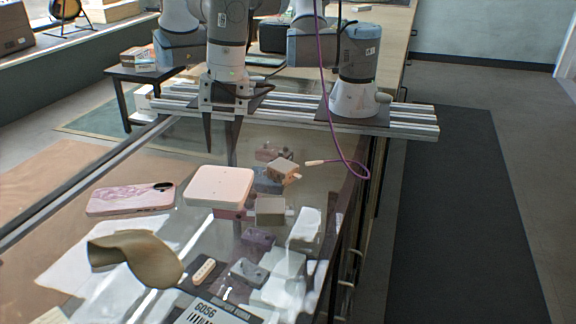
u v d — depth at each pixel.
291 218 1.389
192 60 0.932
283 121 0.990
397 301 1.676
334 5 2.442
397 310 1.637
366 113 0.949
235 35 0.606
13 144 2.854
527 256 1.904
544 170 2.572
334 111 0.974
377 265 1.856
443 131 3.041
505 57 4.310
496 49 4.299
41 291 1.717
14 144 2.854
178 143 2.864
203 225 2.098
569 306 1.660
